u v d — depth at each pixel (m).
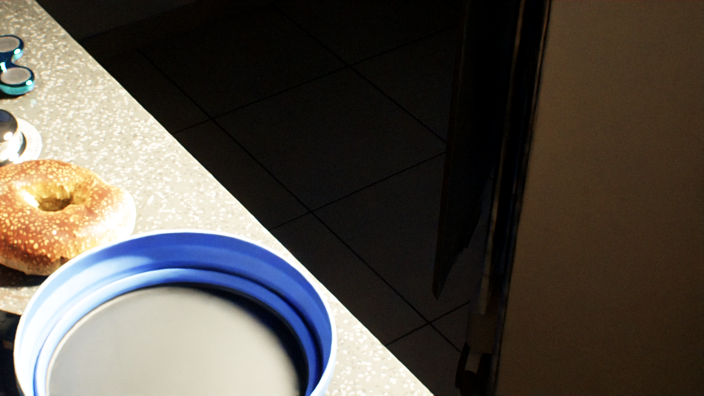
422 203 2.365
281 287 0.799
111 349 0.770
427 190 2.395
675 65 1.419
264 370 0.761
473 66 1.626
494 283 1.941
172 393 0.742
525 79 1.752
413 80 2.671
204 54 2.717
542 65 1.472
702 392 1.659
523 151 1.543
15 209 0.824
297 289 0.791
